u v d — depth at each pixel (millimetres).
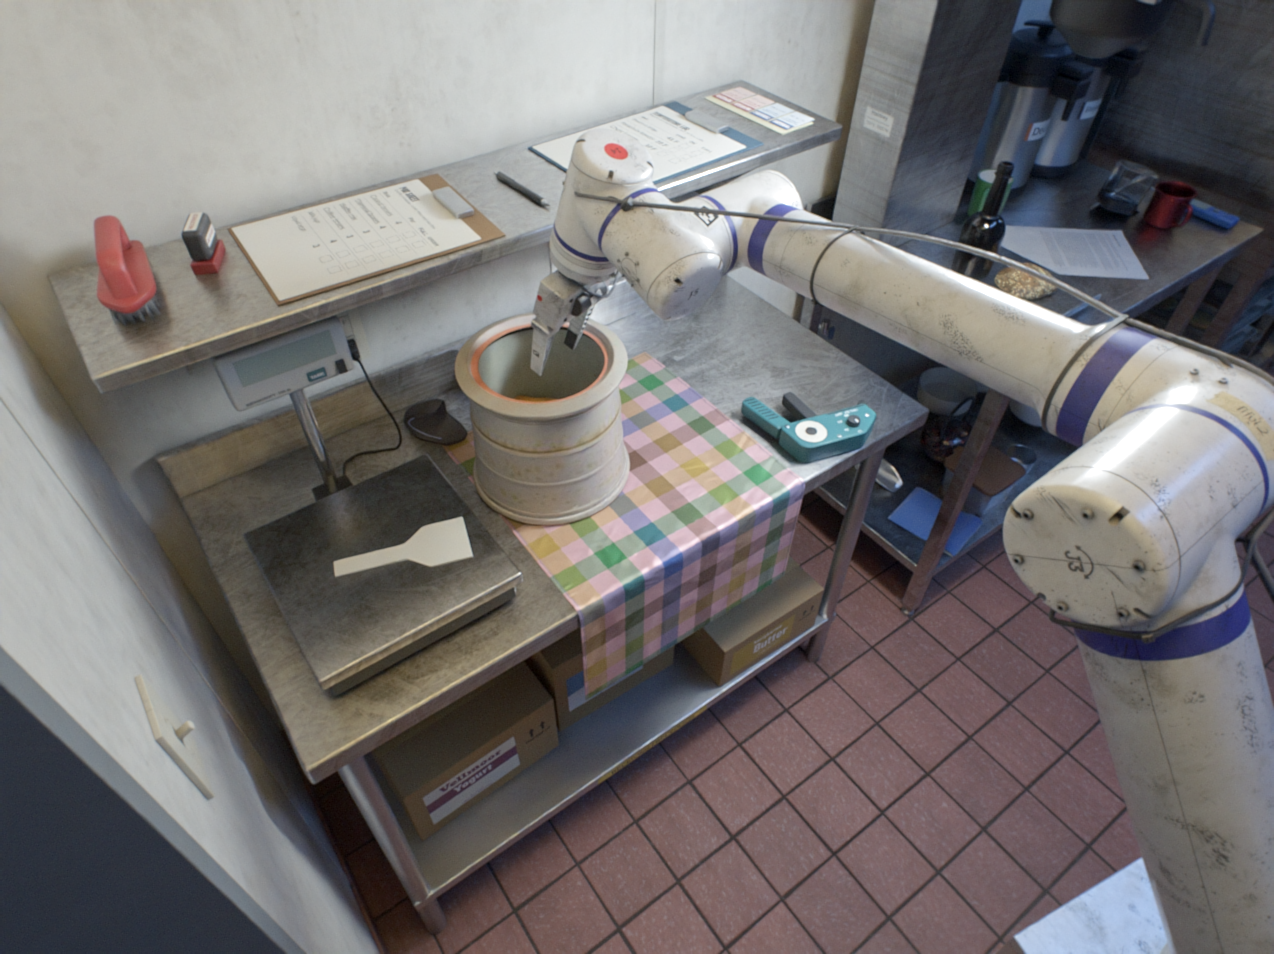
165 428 1284
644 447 1438
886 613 2254
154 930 534
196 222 1040
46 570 592
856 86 1763
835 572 1875
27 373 963
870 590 2309
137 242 1048
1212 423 606
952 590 2313
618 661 1348
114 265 942
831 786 1910
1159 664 600
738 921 1708
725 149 1327
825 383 1568
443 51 1197
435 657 1137
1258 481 596
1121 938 1041
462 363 1220
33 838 425
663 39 1405
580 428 1201
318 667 1044
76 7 932
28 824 417
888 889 1753
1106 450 601
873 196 1737
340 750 1043
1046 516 593
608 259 989
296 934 827
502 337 1301
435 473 1291
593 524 1310
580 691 1724
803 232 919
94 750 436
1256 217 2031
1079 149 2101
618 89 1411
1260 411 620
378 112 1193
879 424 1485
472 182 1252
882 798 1891
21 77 939
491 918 1711
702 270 920
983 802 1887
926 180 1749
